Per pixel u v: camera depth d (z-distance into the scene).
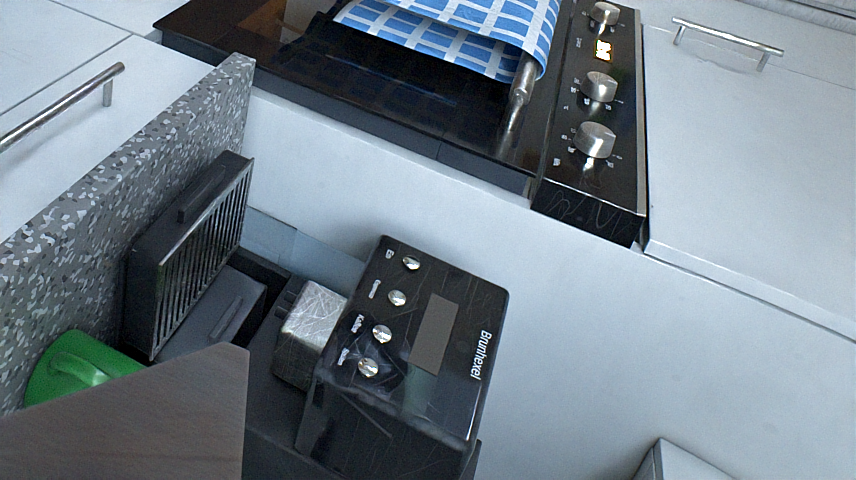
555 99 0.882
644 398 0.730
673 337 0.694
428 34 0.900
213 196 0.689
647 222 0.706
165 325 0.664
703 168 0.801
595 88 0.860
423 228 0.786
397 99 0.795
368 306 0.621
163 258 0.612
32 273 0.513
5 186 0.610
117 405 0.072
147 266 0.612
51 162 0.647
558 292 0.736
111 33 0.876
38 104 0.723
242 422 0.083
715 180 0.782
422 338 0.598
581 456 0.791
